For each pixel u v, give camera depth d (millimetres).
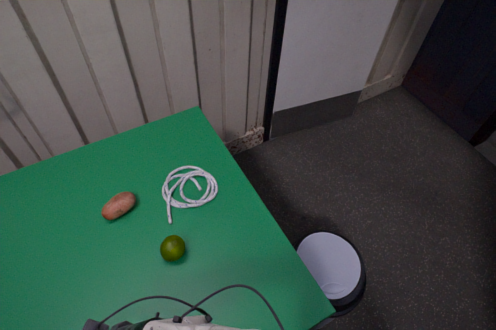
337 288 1292
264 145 2268
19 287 964
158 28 1353
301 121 2265
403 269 1811
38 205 1112
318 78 2010
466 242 1910
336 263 1320
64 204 1116
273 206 2003
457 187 2117
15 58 1176
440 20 2199
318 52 1856
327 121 2366
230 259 1024
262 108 2052
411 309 1697
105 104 1490
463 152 2277
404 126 2398
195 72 1590
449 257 1857
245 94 1861
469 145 2313
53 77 1298
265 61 1784
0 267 995
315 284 989
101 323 627
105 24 1239
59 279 979
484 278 1798
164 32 1372
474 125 2245
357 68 2061
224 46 1567
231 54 1616
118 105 1513
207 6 1403
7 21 1091
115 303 946
